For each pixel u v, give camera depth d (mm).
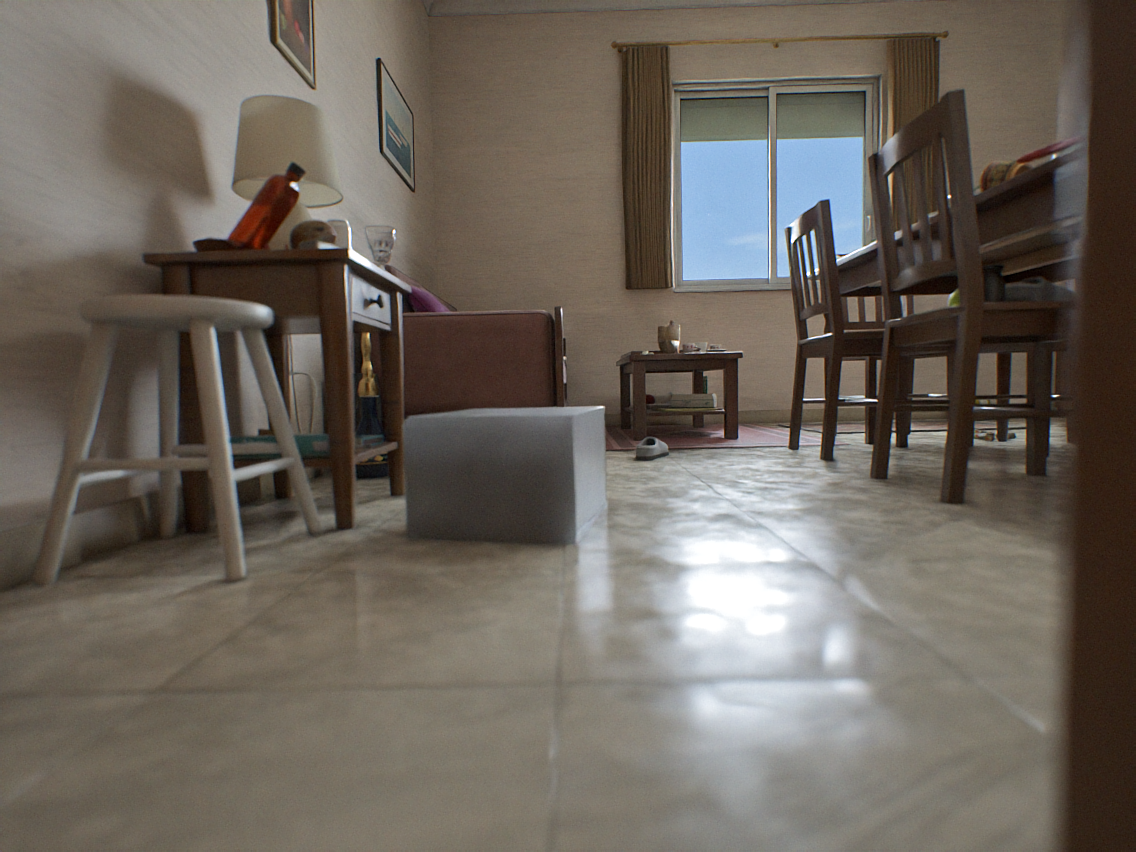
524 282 4246
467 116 4179
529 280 4245
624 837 404
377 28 3000
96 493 1163
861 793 441
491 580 948
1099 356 171
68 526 1005
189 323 1024
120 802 451
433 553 1112
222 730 544
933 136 1447
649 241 4128
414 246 3620
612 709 563
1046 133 4151
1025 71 4127
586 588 900
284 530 1327
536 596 871
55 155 1088
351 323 1327
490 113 4176
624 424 3942
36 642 751
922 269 1564
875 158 1742
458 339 2469
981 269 1393
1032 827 404
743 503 1496
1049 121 4146
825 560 1011
